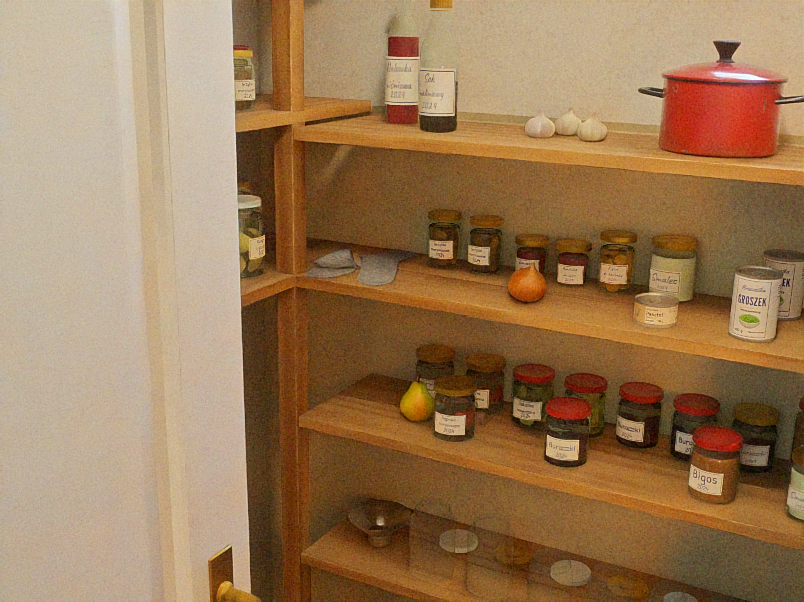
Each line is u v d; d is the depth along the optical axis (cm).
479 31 197.1
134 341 91.7
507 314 175.6
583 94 190.0
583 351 202.9
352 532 222.4
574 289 189.2
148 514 97.2
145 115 89.7
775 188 177.2
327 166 222.1
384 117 207.9
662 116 163.9
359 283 191.0
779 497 172.7
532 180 199.3
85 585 90.6
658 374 196.3
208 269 99.0
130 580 96.0
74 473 87.3
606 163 160.3
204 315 99.6
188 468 100.9
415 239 215.7
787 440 187.0
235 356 105.2
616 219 192.8
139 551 96.6
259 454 248.1
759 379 186.8
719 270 185.6
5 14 73.9
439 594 199.2
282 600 261.8
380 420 202.9
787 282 169.9
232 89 98.1
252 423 243.4
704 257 186.3
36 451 83.1
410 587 201.4
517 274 178.8
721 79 153.0
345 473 240.9
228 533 108.8
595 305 179.1
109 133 85.0
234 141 99.6
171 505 101.1
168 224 93.2
